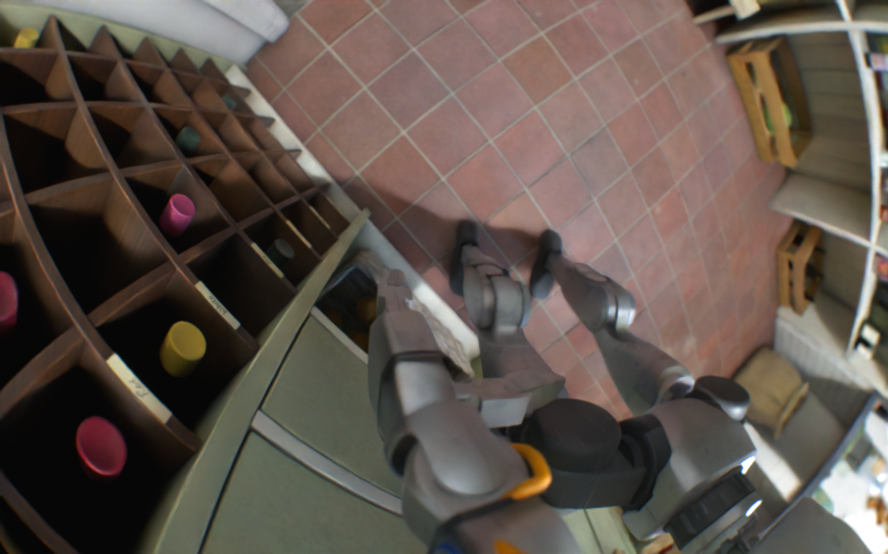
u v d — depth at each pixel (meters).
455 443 0.130
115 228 0.173
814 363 0.909
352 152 0.761
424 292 0.818
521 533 0.089
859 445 0.453
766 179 0.900
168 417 0.121
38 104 0.073
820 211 0.665
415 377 0.170
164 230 0.233
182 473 0.121
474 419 0.149
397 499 0.231
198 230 0.288
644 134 0.808
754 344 1.248
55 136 0.112
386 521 0.202
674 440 0.200
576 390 1.117
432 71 0.712
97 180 0.139
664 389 0.359
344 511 0.180
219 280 0.311
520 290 0.521
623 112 0.782
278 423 0.195
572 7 0.662
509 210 0.854
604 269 0.948
